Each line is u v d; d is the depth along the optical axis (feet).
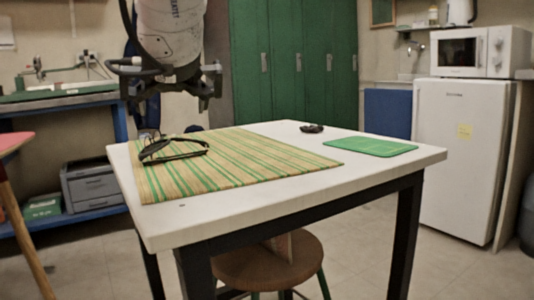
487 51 4.454
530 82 4.060
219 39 7.022
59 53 6.179
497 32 4.236
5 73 5.675
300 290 4.235
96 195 5.638
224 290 3.411
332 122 8.553
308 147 2.243
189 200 1.357
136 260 5.061
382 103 6.661
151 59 0.991
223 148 2.253
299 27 7.429
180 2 0.891
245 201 1.325
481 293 3.727
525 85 3.947
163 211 1.247
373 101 6.859
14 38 5.640
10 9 5.500
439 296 3.801
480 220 4.585
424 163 1.889
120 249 5.409
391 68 7.842
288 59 7.438
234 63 6.734
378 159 1.857
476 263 4.394
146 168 1.823
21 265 4.756
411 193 2.071
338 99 8.519
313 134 2.712
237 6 6.499
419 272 4.378
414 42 6.898
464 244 4.968
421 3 6.698
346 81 8.560
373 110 6.897
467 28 4.938
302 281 2.254
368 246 5.251
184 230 1.120
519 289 3.688
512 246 4.704
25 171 6.219
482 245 4.609
